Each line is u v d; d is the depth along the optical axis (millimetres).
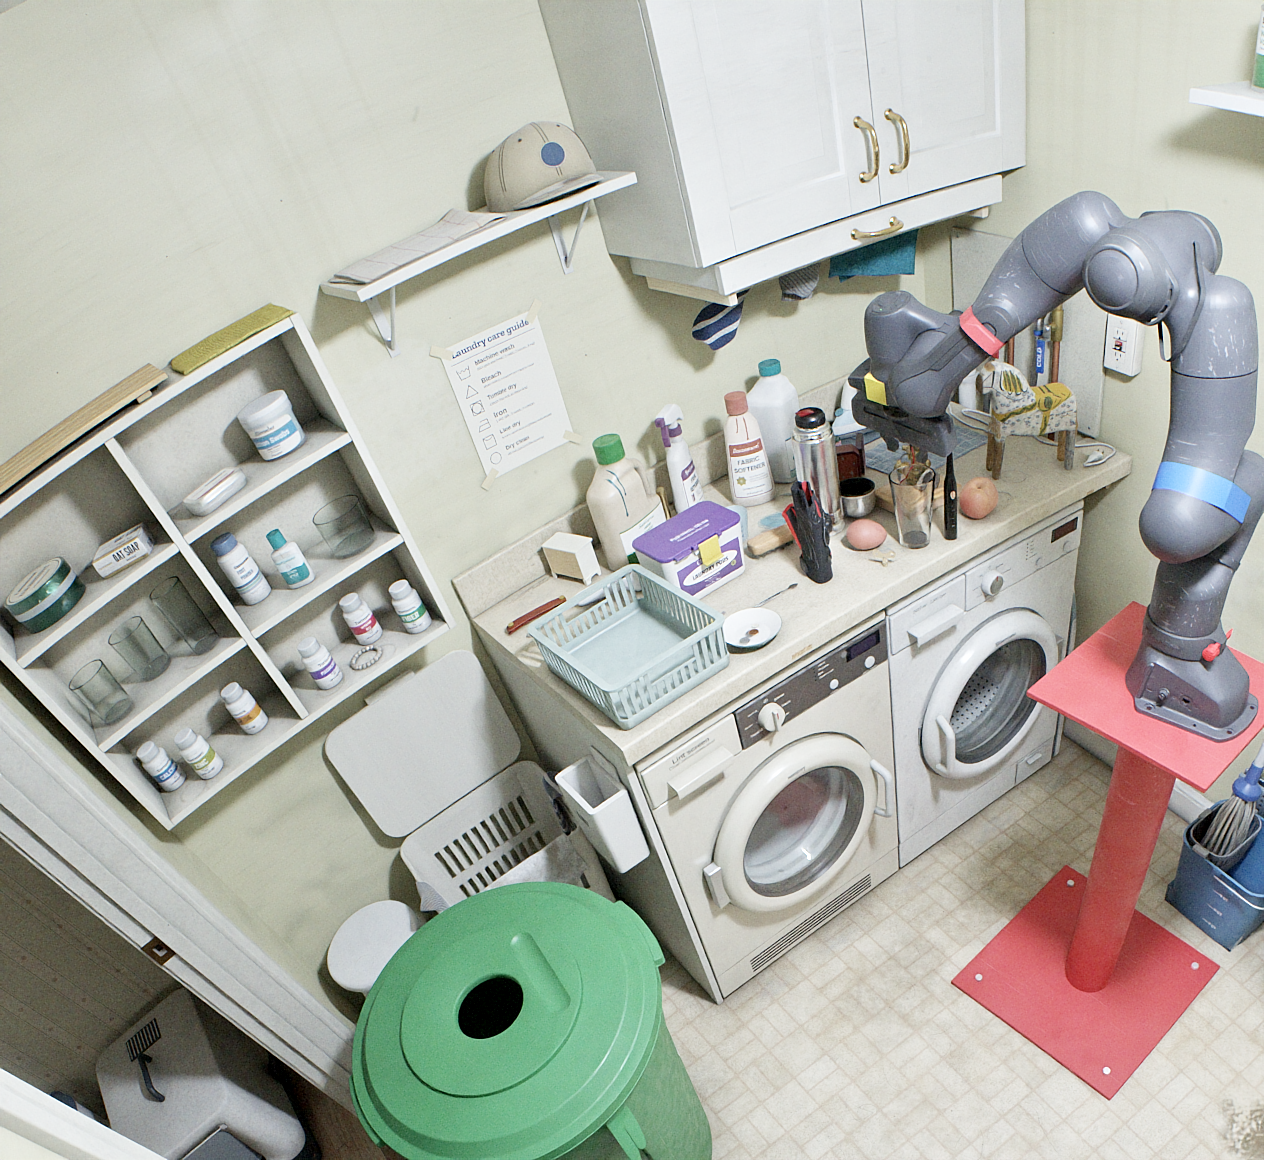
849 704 1749
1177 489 952
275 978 1693
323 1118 2368
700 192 1062
